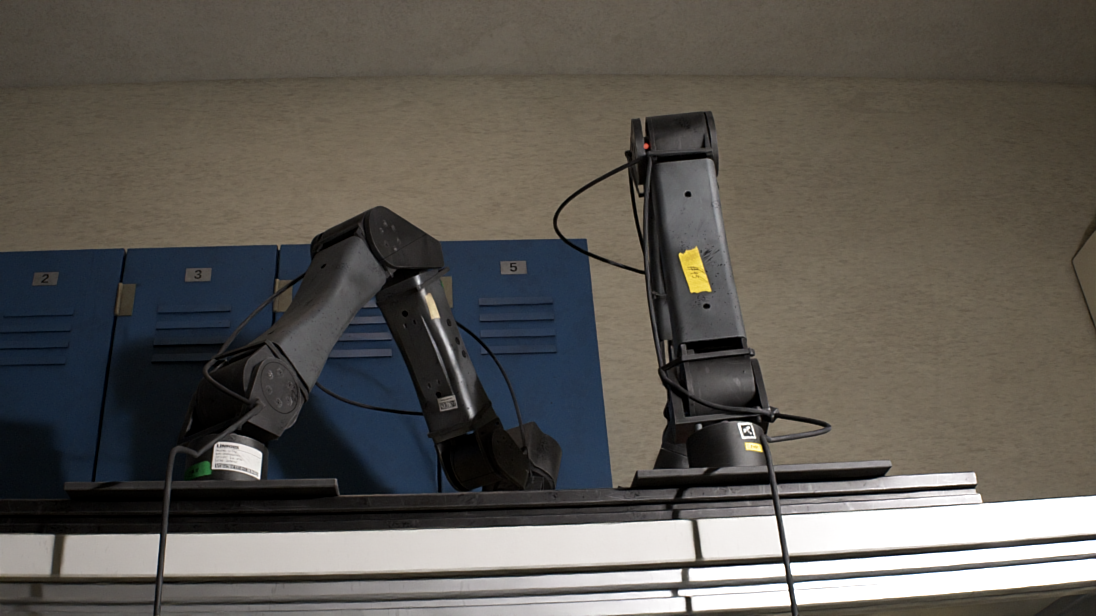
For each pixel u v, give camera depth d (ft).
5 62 9.362
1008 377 8.773
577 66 10.042
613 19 9.575
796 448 8.321
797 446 8.330
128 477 6.240
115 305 6.796
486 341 6.873
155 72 9.667
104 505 2.463
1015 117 10.283
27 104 9.543
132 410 6.459
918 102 10.273
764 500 2.629
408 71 9.938
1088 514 2.612
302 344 3.085
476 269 7.141
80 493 2.446
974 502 2.650
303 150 9.459
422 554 2.434
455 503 2.544
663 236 3.343
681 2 9.453
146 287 6.902
